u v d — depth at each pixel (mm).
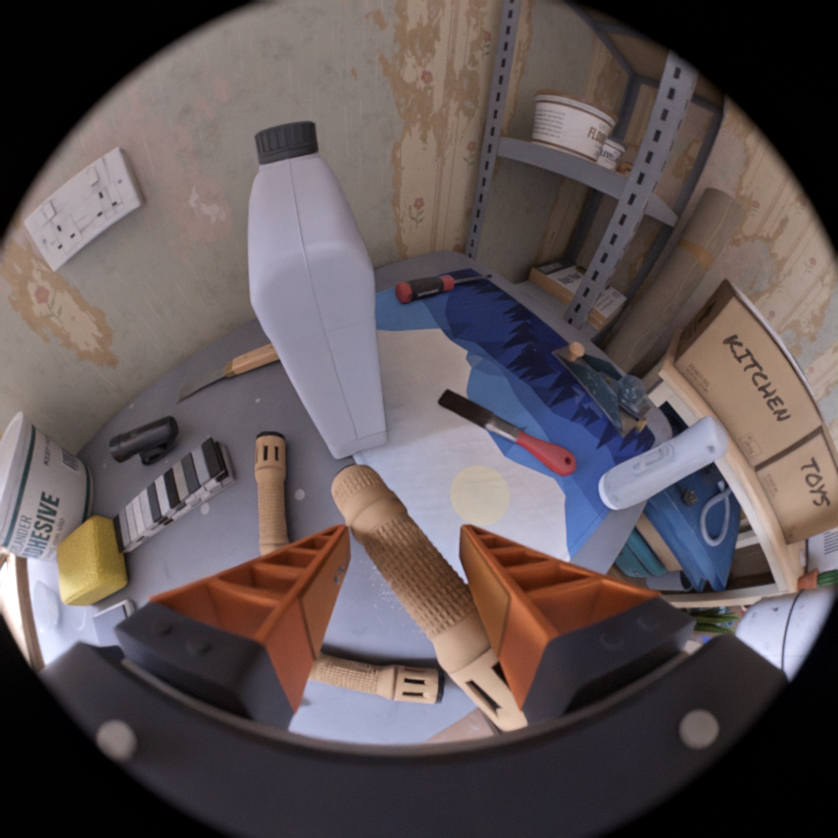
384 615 189
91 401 229
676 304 519
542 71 182
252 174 210
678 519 531
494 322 377
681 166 285
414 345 340
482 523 232
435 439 273
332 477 249
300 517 227
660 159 131
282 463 233
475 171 397
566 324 398
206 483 220
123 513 181
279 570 60
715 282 436
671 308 537
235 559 199
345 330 127
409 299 373
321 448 264
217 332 363
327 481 247
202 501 222
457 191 425
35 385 117
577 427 290
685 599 573
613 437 285
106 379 238
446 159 346
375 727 130
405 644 176
